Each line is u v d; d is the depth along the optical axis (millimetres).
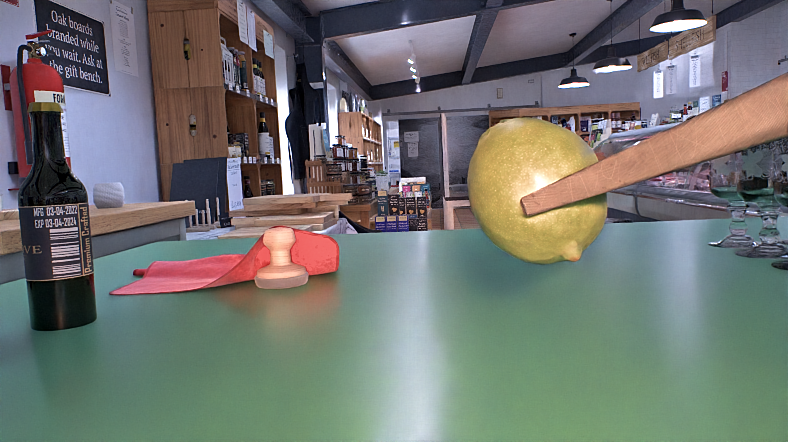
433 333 490
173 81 2985
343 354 446
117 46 2728
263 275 708
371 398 359
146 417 349
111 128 2649
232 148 3139
